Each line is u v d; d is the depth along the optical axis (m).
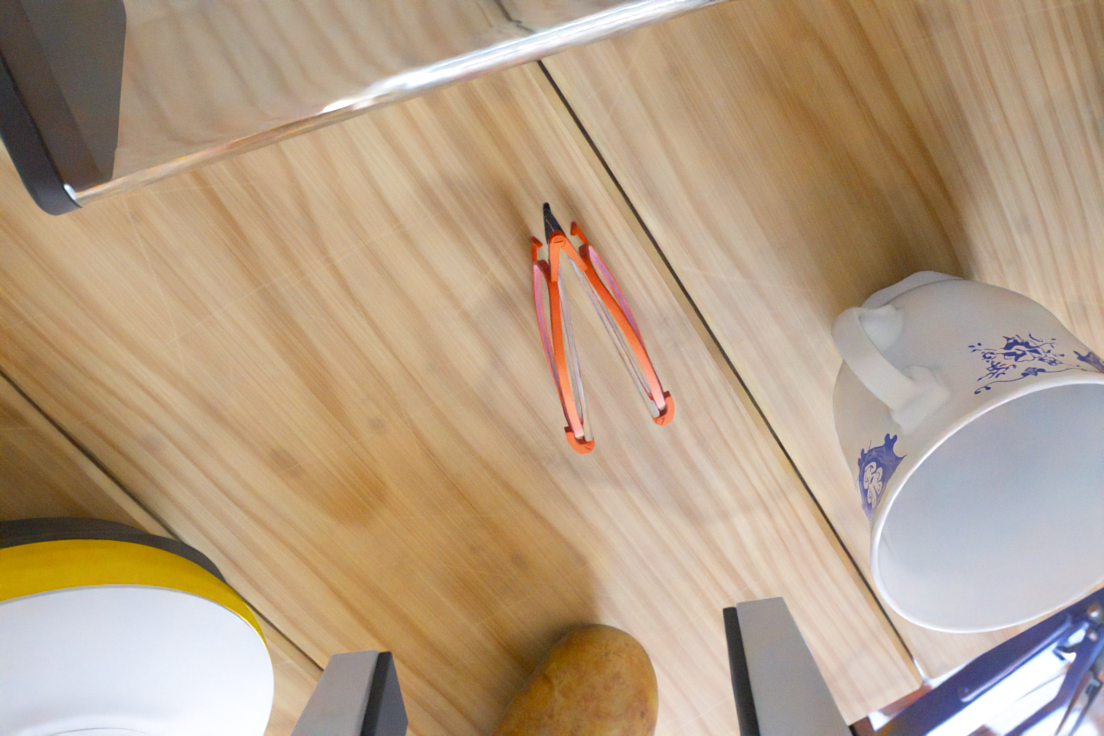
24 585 0.337
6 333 0.367
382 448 0.416
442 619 0.462
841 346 0.355
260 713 0.419
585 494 0.442
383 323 0.390
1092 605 1.607
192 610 0.370
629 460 0.438
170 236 0.361
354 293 0.383
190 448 0.401
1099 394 0.390
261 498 0.417
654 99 0.367
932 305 0.386
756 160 0.384
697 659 0.499
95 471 0.401
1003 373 0.354
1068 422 0.409
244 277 0.373
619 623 0.480
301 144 0.354
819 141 0.384
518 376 0.410
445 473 0.426
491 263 0.386
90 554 0.353
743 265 0.404
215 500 0.414
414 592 0.452
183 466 0.405
